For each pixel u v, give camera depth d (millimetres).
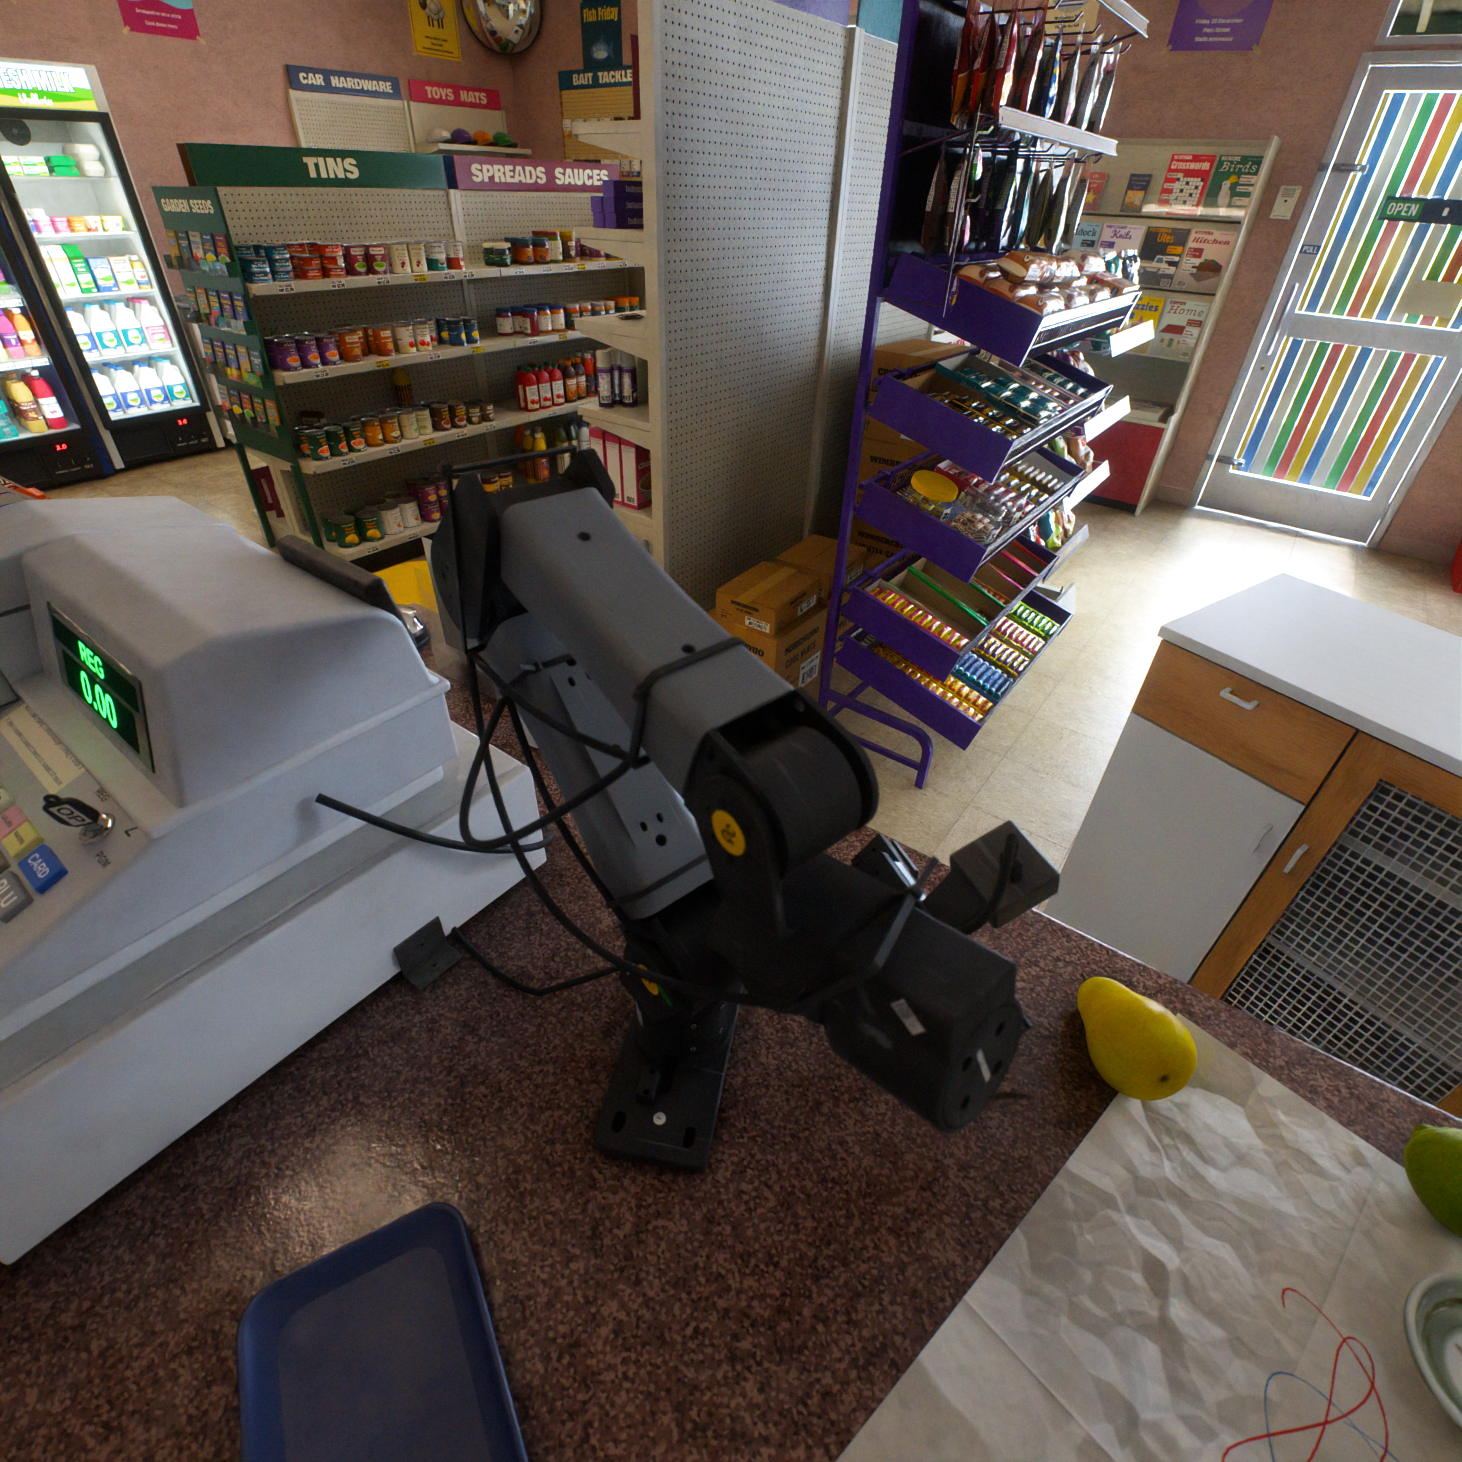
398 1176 453
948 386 1867
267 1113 481
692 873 439
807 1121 489
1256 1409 371
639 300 4350
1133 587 3496
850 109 2383
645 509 2535
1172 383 4247
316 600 469
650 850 432
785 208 2351
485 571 397
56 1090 386
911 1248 430
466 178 3367
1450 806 999
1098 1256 427
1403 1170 469
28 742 486
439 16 5351
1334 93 3340
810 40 2151
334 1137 470
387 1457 347
